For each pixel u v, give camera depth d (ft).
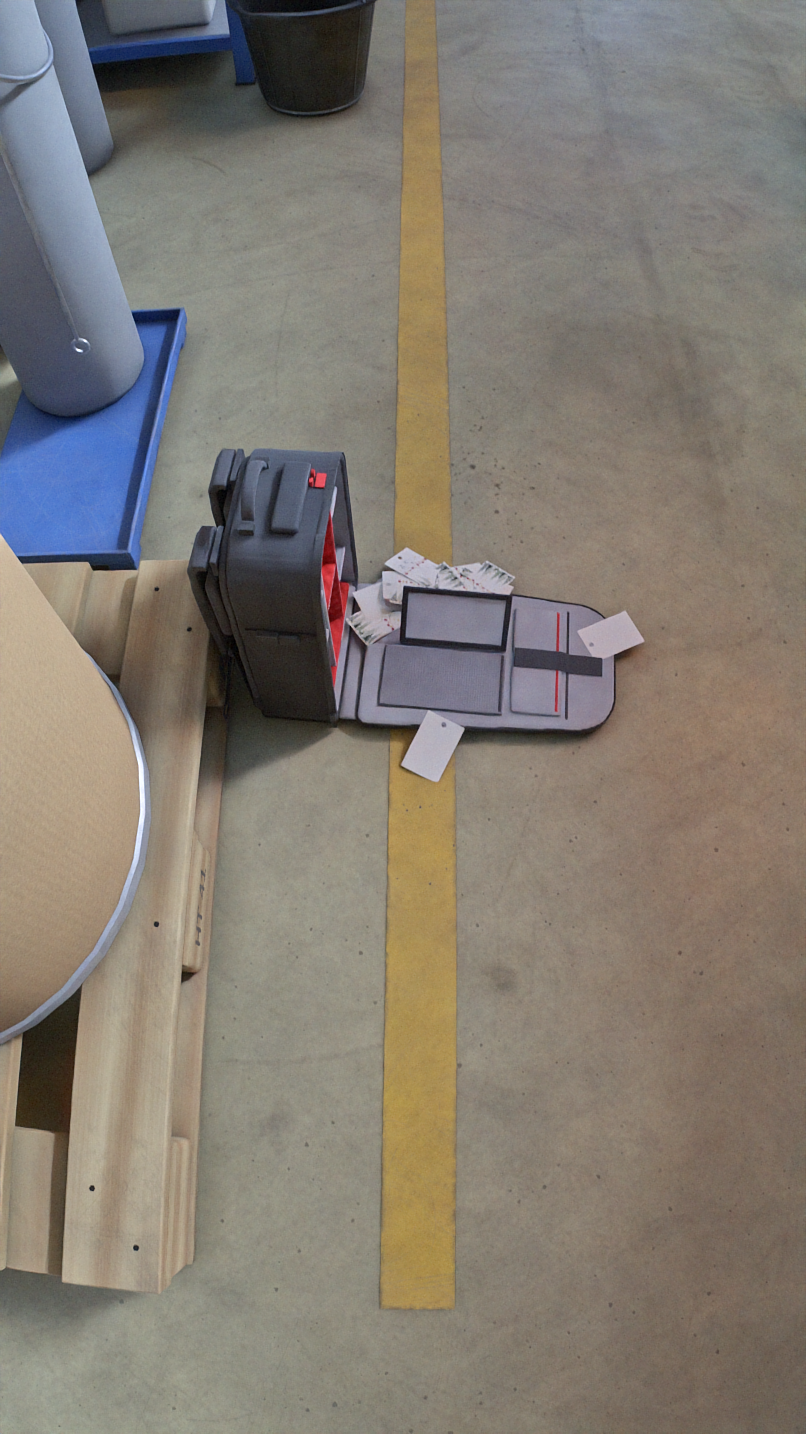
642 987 3.080
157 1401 2.485
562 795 3.381
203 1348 2.569
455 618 3.498
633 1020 3.032
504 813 3.354
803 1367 2.492
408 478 3.992
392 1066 2.976
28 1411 2.445
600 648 3.561
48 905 2.192
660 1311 2.607
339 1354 2.568
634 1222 2.741
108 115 5.466
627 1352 2.552
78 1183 2.389
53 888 2.185
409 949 3.145
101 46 5.276
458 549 3.836
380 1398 2.504
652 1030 3.015
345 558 3.525
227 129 5.306
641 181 5.028
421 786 3.396
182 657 3.103
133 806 2.706
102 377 3.889
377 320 4.440
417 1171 2.827
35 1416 2.439
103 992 2.631
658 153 5.183
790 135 5.378
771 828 3.315
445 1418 2.472
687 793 3.378
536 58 5.746
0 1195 2.365
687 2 6.359
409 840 3.311
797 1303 2.591
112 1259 2.298
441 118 5.327
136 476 3.900
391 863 3.275
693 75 5.710
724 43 6.004
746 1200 2.754
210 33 5.276
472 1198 2.790
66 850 2.203
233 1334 2.593
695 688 3.561
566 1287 2.655
